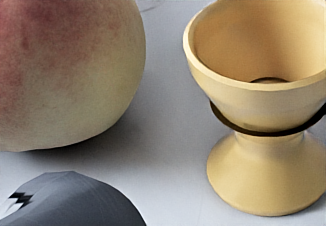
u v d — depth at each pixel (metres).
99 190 0.084
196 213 0.264
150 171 0.280
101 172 0.282
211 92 0.230
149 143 0.291
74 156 0.289
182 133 0.293
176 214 0.264
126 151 0.289
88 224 0.079
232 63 0.256
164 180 0.276
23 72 0.243
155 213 0.265
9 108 0.250
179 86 0.314
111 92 0.263
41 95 0.248
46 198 0.081
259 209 0.258
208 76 0.225
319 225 0.255
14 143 0.267
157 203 0.269
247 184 0.259
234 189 0.261
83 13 0.249
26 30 0.241
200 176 0.276
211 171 0.271
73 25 0.247
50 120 0.257
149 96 0.311
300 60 0.255
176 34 0.340
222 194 0.264
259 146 0.252
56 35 0.245
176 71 0.321
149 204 0.269
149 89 0.314
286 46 0.257
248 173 0.259
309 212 0.260
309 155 0.262
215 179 0.267
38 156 0.291
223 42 0.255
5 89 0.245
